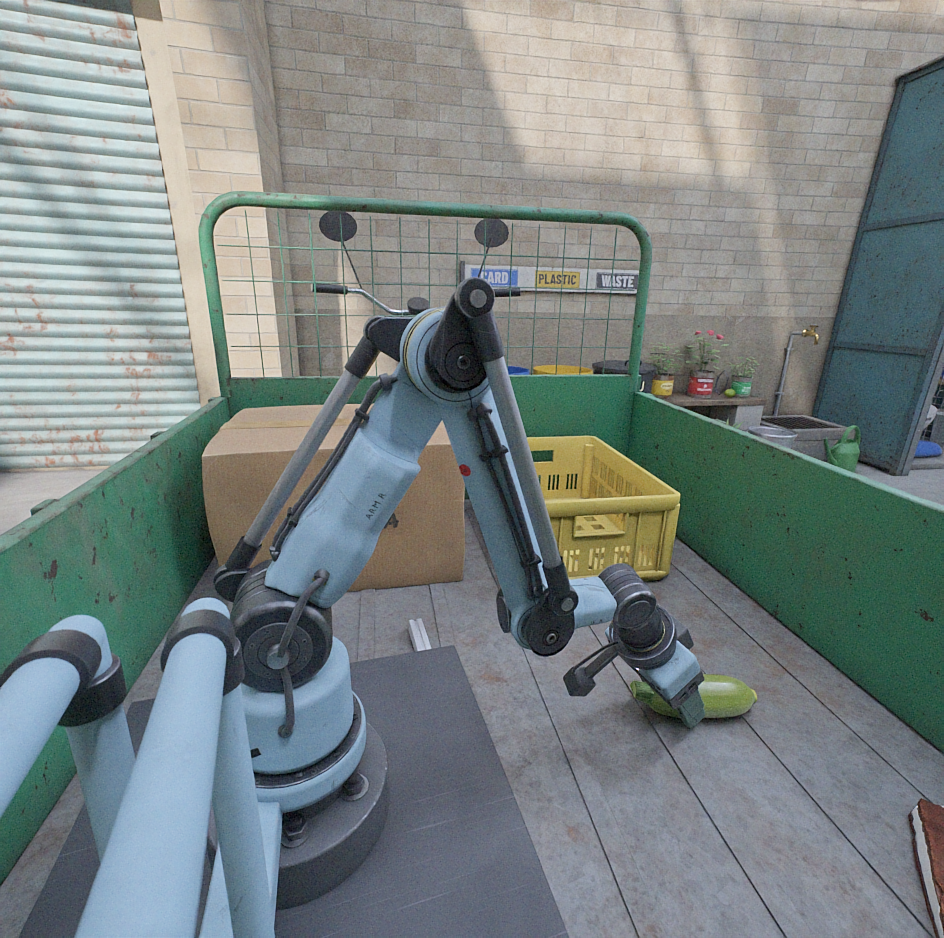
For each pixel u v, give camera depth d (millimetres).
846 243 3526
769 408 3833
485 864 440
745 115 3145
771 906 443
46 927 401
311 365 3152
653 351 3523
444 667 671
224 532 810
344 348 3155
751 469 877
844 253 3547
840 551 711
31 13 2452
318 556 374
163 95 2618
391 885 424
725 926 431
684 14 2918
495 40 2792
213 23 2102
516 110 2913
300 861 398
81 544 568
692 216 3279
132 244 2780
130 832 103
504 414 354
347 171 2859
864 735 616
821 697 671
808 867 477
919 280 3133
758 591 872
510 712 639
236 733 220
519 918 404
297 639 379
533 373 3192
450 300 333
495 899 416
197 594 872
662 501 882
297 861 397
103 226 2735
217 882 344
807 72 3134
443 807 487
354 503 373
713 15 2947
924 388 3123
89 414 3006
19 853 474
